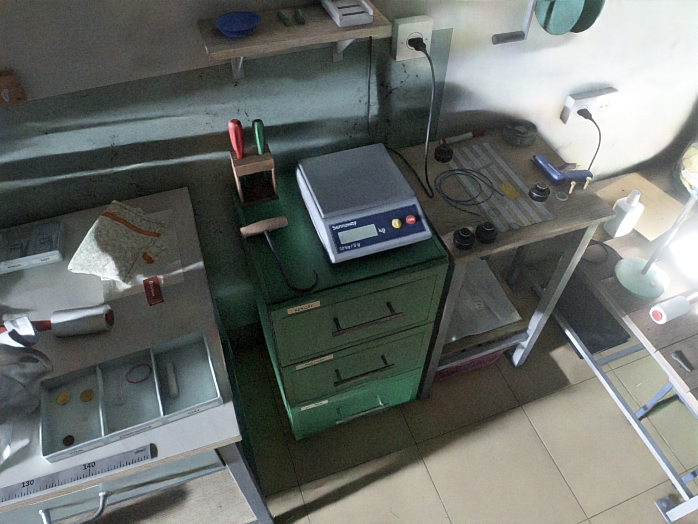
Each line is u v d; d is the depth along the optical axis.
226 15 0.945
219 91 1.098
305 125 1.241
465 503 1.496
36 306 1.001
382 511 1.483
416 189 1.270
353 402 1.492
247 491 1.128
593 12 1.012
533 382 1.765
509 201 1.238
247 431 1.494
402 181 1.160
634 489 1.514
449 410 1.697
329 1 0.965
